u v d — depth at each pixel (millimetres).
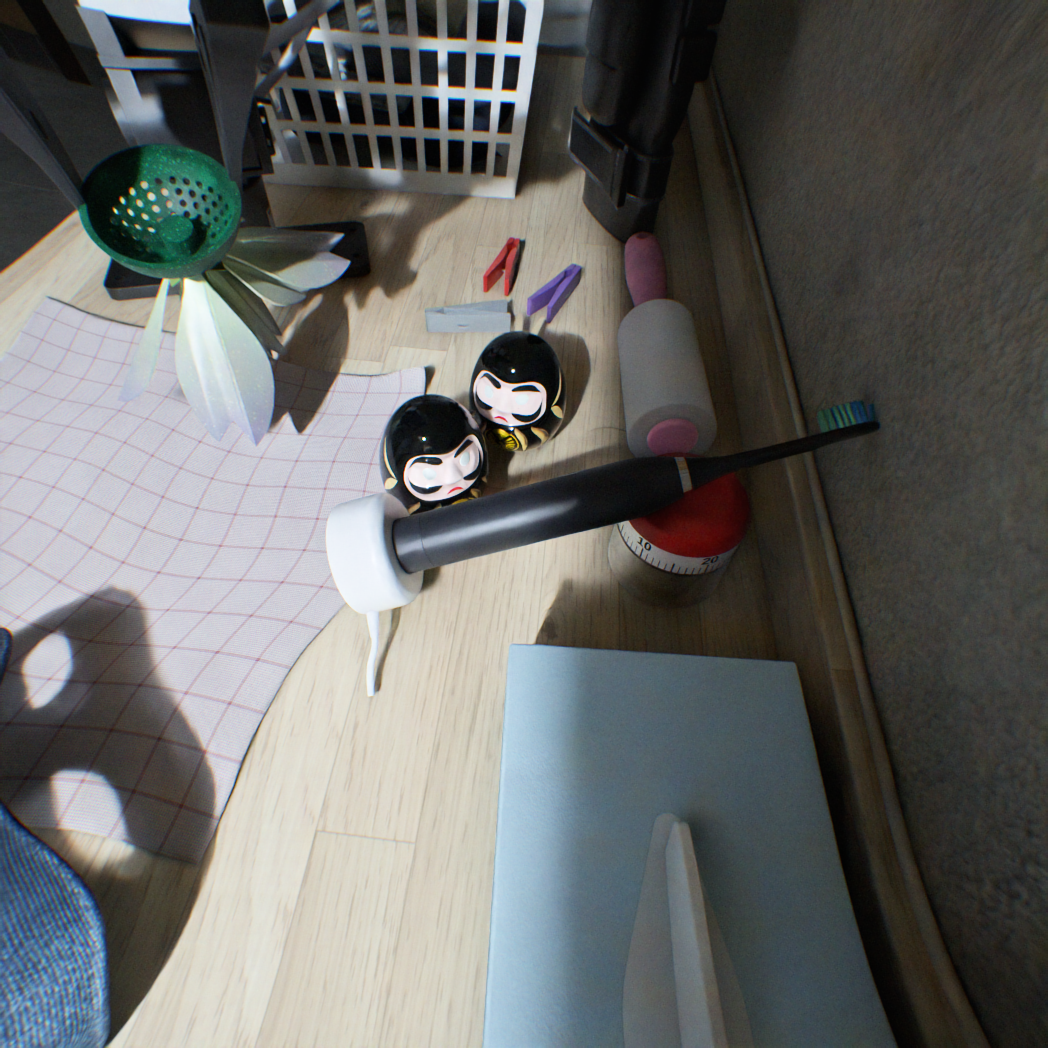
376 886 245
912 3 287
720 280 498
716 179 547
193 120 382
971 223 219
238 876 245
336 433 393
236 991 224
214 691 290
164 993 224
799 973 184
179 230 304
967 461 207
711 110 611
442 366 439
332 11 616
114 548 336
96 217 289
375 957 231
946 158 239
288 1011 221
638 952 185
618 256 534
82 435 384
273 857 250
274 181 592
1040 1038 176
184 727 279
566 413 414
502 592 328
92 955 202
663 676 239
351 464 377
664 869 198
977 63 235
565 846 202
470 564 338
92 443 380
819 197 354
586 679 237
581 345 459
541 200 590
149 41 390
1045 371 179
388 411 406
